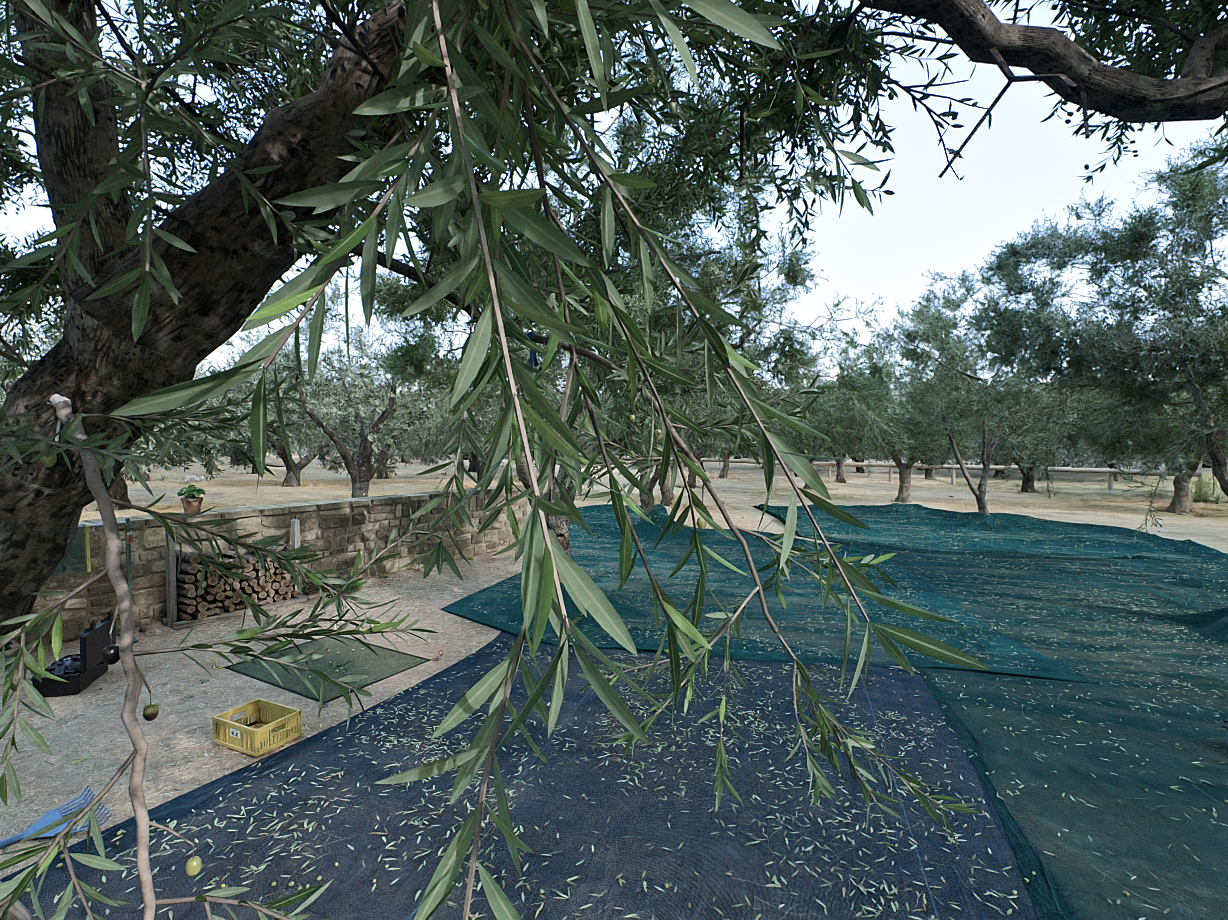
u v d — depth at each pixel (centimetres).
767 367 635.1
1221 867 272.7
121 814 301.4
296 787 325.5
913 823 301.0
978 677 489.5
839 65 125.6
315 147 103.1
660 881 259.9
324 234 66.3
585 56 94.5
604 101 25.8
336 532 765.3
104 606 571.4
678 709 426.0
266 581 668.7
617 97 36.8
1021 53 109.0
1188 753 372.5
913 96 117.7
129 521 549.9
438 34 28.5
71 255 51.6
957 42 111.8
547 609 18.1
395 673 483.8
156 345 105.6
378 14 99.1
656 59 43.0
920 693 457.2
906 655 537.9
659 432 137.0
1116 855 279.0
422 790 324.0
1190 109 107.0
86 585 79.0
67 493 110.2
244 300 110.4
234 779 331.9
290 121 100.5
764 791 327.0
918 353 1341.0
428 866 267.4
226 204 101.0
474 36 43.9
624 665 96.1
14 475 103.0
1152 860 276.1
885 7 110.0
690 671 96.1
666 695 98.0
